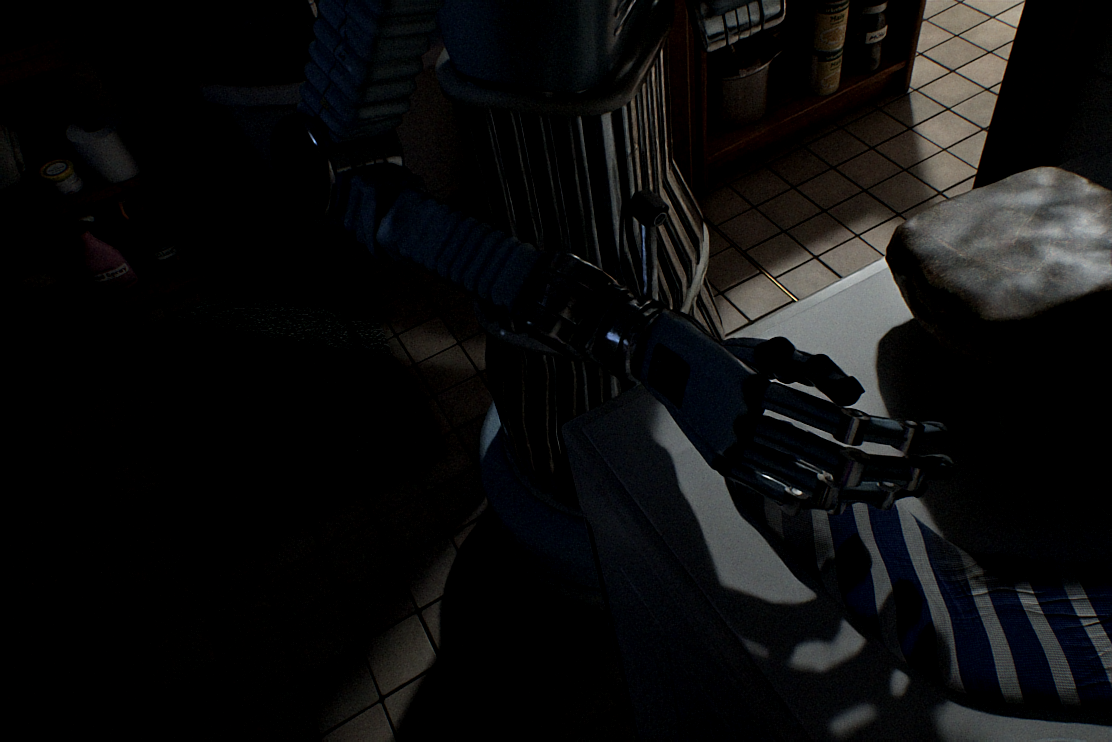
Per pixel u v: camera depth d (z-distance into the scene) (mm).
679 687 785
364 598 1627
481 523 1688
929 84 2313
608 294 699
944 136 2182
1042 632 565
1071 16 918
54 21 1795
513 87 904
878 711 557
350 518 1740
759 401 577
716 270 2019
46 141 2104
